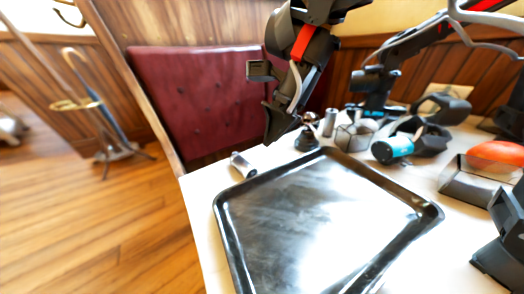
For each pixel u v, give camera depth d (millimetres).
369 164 509
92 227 1212
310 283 276
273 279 280
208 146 856
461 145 576
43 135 2322
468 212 382
